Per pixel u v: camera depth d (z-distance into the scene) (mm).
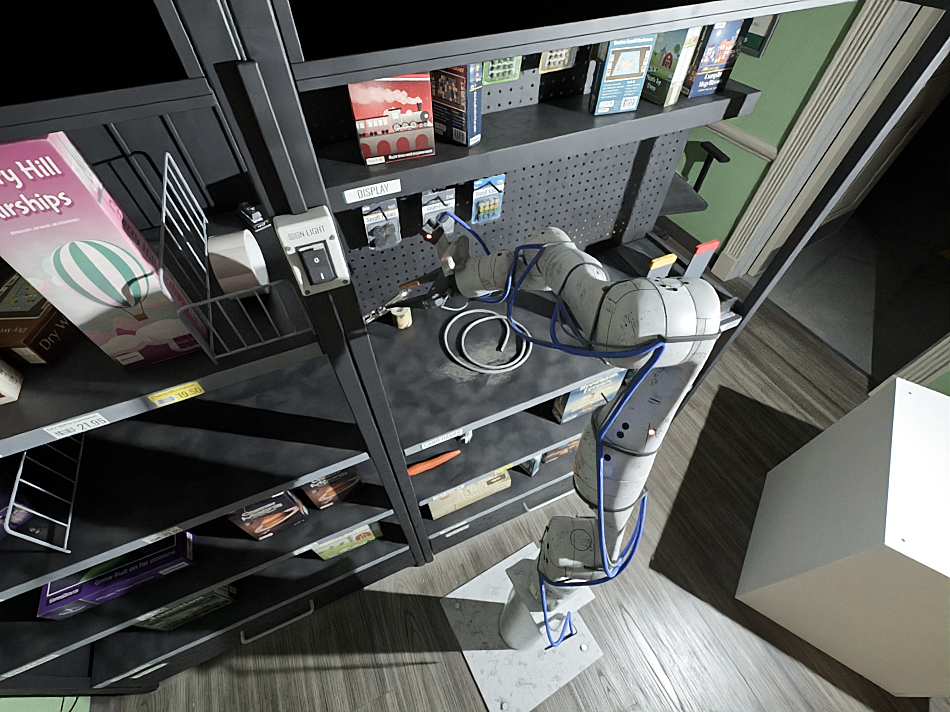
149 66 312
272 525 1026
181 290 514
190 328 496
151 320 509
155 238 734
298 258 436
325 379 955
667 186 1240
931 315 2427
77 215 402
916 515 1021
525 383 999
